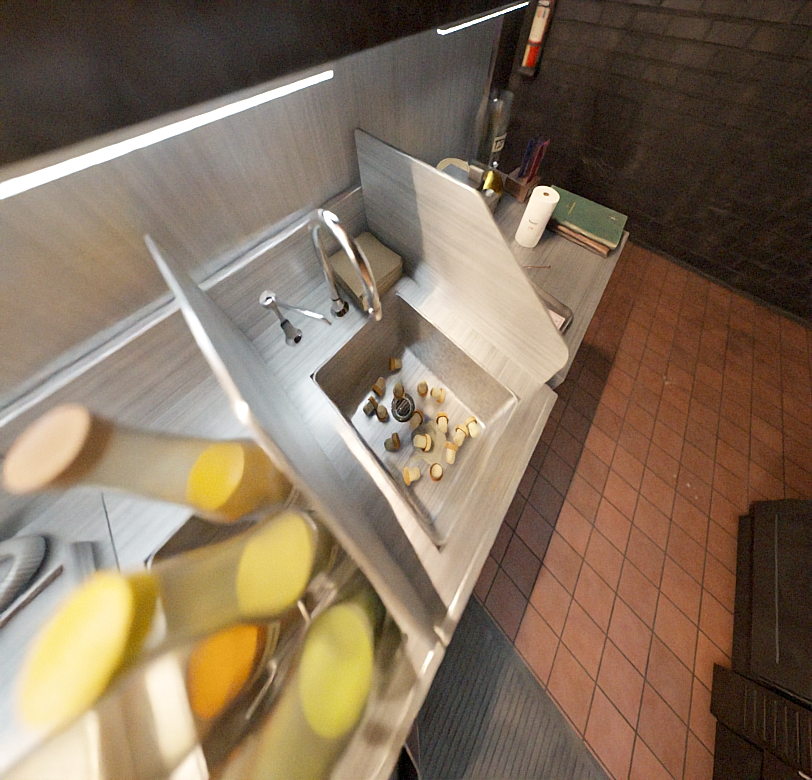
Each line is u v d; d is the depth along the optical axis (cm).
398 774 28.5
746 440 109.2
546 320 27.7
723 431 111.1
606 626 80.6
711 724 70.7
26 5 10.8
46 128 12.5
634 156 151.7
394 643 24.3
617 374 125.1
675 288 154.1
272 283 35.8
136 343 26.2
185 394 33.5
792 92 106.8
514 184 55.4
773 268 136.1
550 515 95.6
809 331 137.8
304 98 29.0
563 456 106.1
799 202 119.6
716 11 109.2
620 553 89.8
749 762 62.6
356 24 21.3
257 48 17.2
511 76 174.4
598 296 42.1
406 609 16.3
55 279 20.9
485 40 49.1
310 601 31.9
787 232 126.6
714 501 97.8
